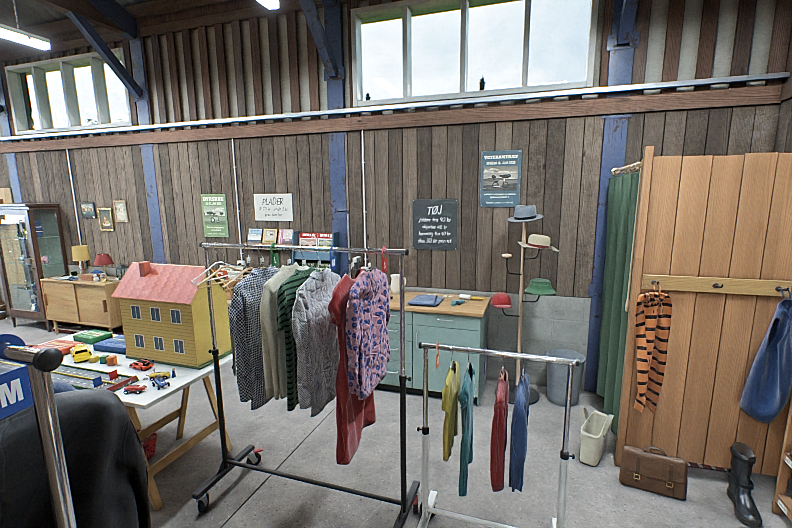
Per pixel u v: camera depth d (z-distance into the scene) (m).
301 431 3.233
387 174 4.115
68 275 5.617
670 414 2.626
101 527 0.818
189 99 4.721
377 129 4.071
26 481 0.726
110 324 5.162
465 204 3.918
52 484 0.612
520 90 3.593
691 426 2.600
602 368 3.365
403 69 3.883
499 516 2.360
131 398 2.260
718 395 2.521
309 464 2.833
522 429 1.736
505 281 3.923
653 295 2.422
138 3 4.705
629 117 3.374
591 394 3.789
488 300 3.825
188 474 2.742
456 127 3.824
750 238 2.335
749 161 2.276
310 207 4.454
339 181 4.289
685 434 2.619
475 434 3.172
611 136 3.433
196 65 4.665
